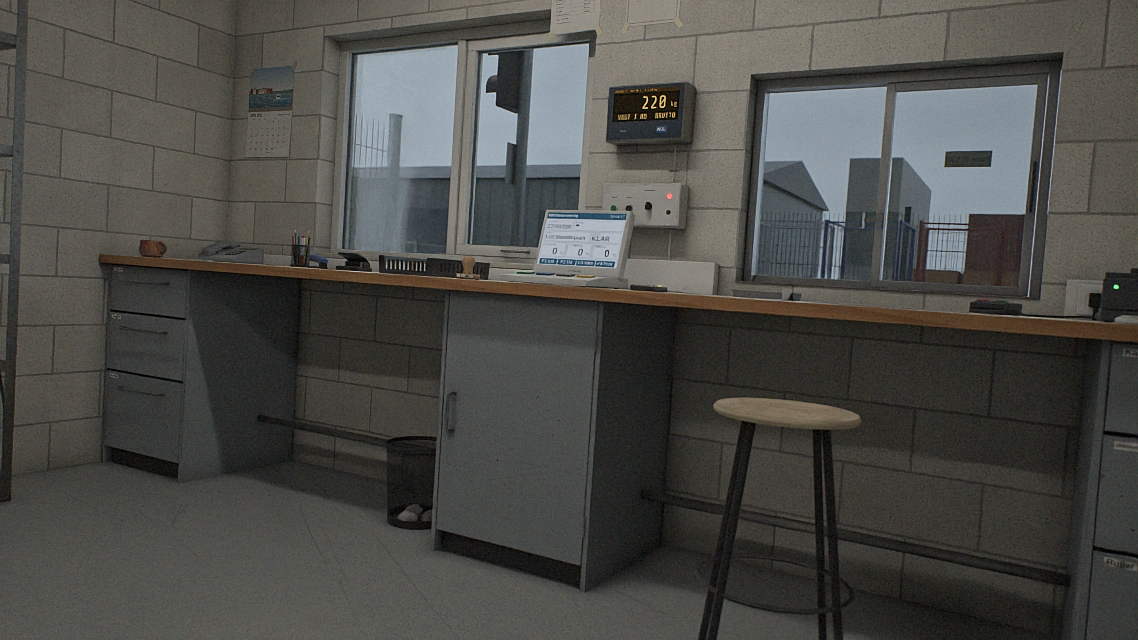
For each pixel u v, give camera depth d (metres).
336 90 3.828
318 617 2.150
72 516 2.842
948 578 2.491
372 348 3.610
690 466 2.891
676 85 2.815
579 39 3.226
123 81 3.567
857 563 2.619
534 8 3.195
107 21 3.489
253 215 3.975
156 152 3.722
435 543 2.718
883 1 2.573
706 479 2.862
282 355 3.747
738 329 2.804
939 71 2.568
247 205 3.995
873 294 2.590
